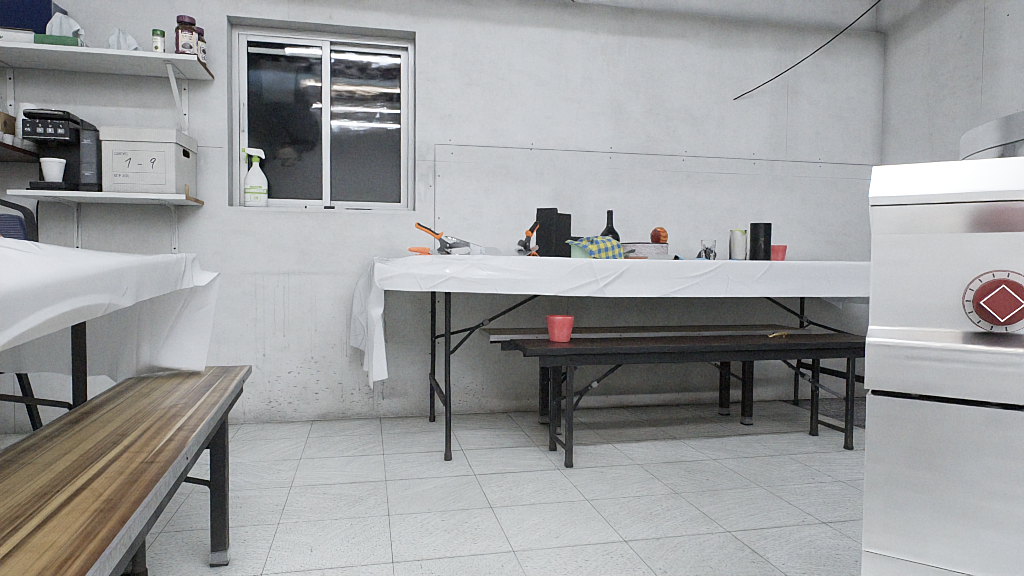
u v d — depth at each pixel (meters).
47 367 1.633
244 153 3.007
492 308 3.172
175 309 1.673
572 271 2.403
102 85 2.762
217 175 2.875
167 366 1.655
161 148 2.563
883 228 0.727
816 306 3.570
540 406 2.972
